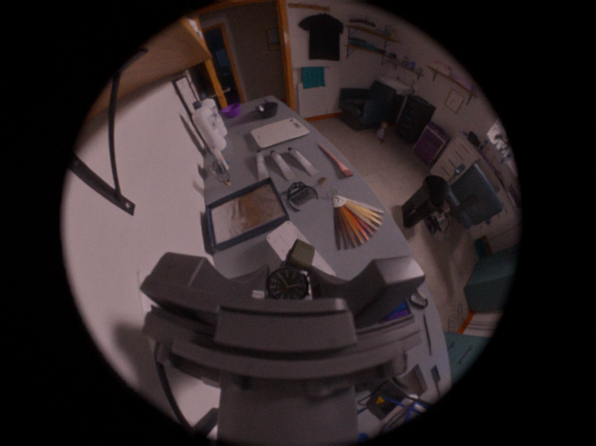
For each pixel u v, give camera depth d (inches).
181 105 14.92
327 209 15.33
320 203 15.70
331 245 13.70
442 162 48.83
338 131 76.84
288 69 48.09
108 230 3.30
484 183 16.00
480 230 34.00
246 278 3.34
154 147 8.29
